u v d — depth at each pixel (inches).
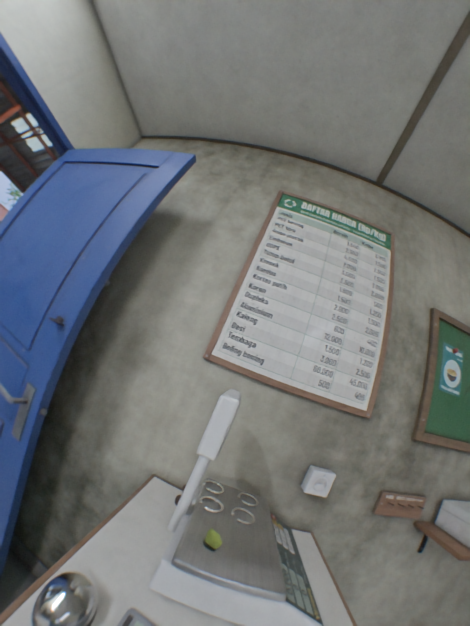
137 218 22.16
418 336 26.52
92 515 19.11
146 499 16.27
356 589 14.05
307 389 24.75
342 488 20.37
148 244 33.25
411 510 17.32
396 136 25.96
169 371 26.39
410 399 23.56
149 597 6.26
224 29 18.79
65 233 22.20
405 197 35.95
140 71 28.14
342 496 19.97
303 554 13.83
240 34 19.21
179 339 27.76
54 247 21.53
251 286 29.54
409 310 27.97
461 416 21.17
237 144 42.64
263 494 20.83
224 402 12.51
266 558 9.23
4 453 13.13
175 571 7.17
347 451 22.07
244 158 40.62
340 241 31.85
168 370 26.44
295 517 19.43
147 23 18.47
